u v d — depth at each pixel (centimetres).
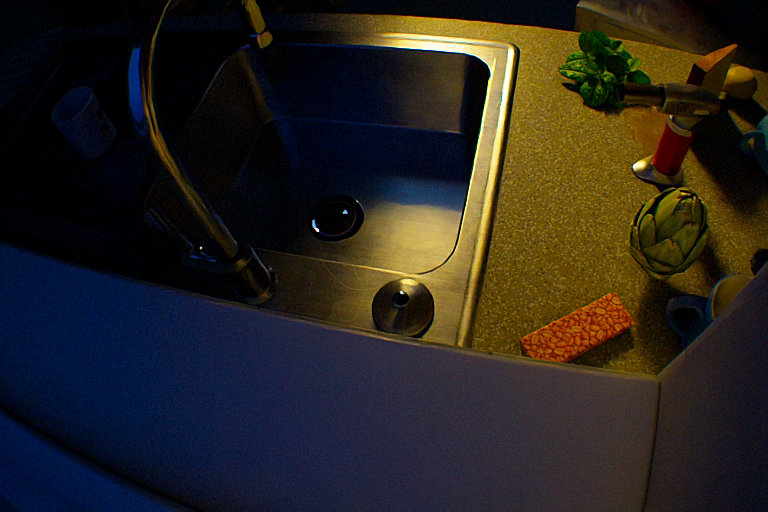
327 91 92.9
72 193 76.1
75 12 217.0
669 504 20.9
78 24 221.7
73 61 95.9
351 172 91.9
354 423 28.7
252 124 97.2
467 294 59.4
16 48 104.3
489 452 27.0
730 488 15.0
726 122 67.8
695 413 21.2
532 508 25.2
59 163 80.3
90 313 34.2
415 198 87.7
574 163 67.0
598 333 54.0
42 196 77.0
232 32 89.5
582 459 26.1
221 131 88.2
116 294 34.8
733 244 58.3
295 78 92.0
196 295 36.3
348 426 28.7
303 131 98.2
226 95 88.0
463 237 63.2
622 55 72.6
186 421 29.7
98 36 98.3
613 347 54.4
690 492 18.8
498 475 26.3
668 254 49.3
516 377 29.0
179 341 32.4
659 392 27.4
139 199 72.5
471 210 65.0
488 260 61.6
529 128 70.7
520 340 55.0
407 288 59.9
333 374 30.3
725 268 56.9
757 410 15.0
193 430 29.4
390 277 61.7
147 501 24.3
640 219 52.0
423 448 27.6
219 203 90.4
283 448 28.4
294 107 98.2
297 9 223.2
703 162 64.8
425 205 86.8
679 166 61.5
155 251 67.5
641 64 75.0
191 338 32.5
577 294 58.1
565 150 68.2
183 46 90.5
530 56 77.9
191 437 29.1
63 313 34.5
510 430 27.5
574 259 60.3
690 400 22.4
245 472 27.8
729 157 64.7
